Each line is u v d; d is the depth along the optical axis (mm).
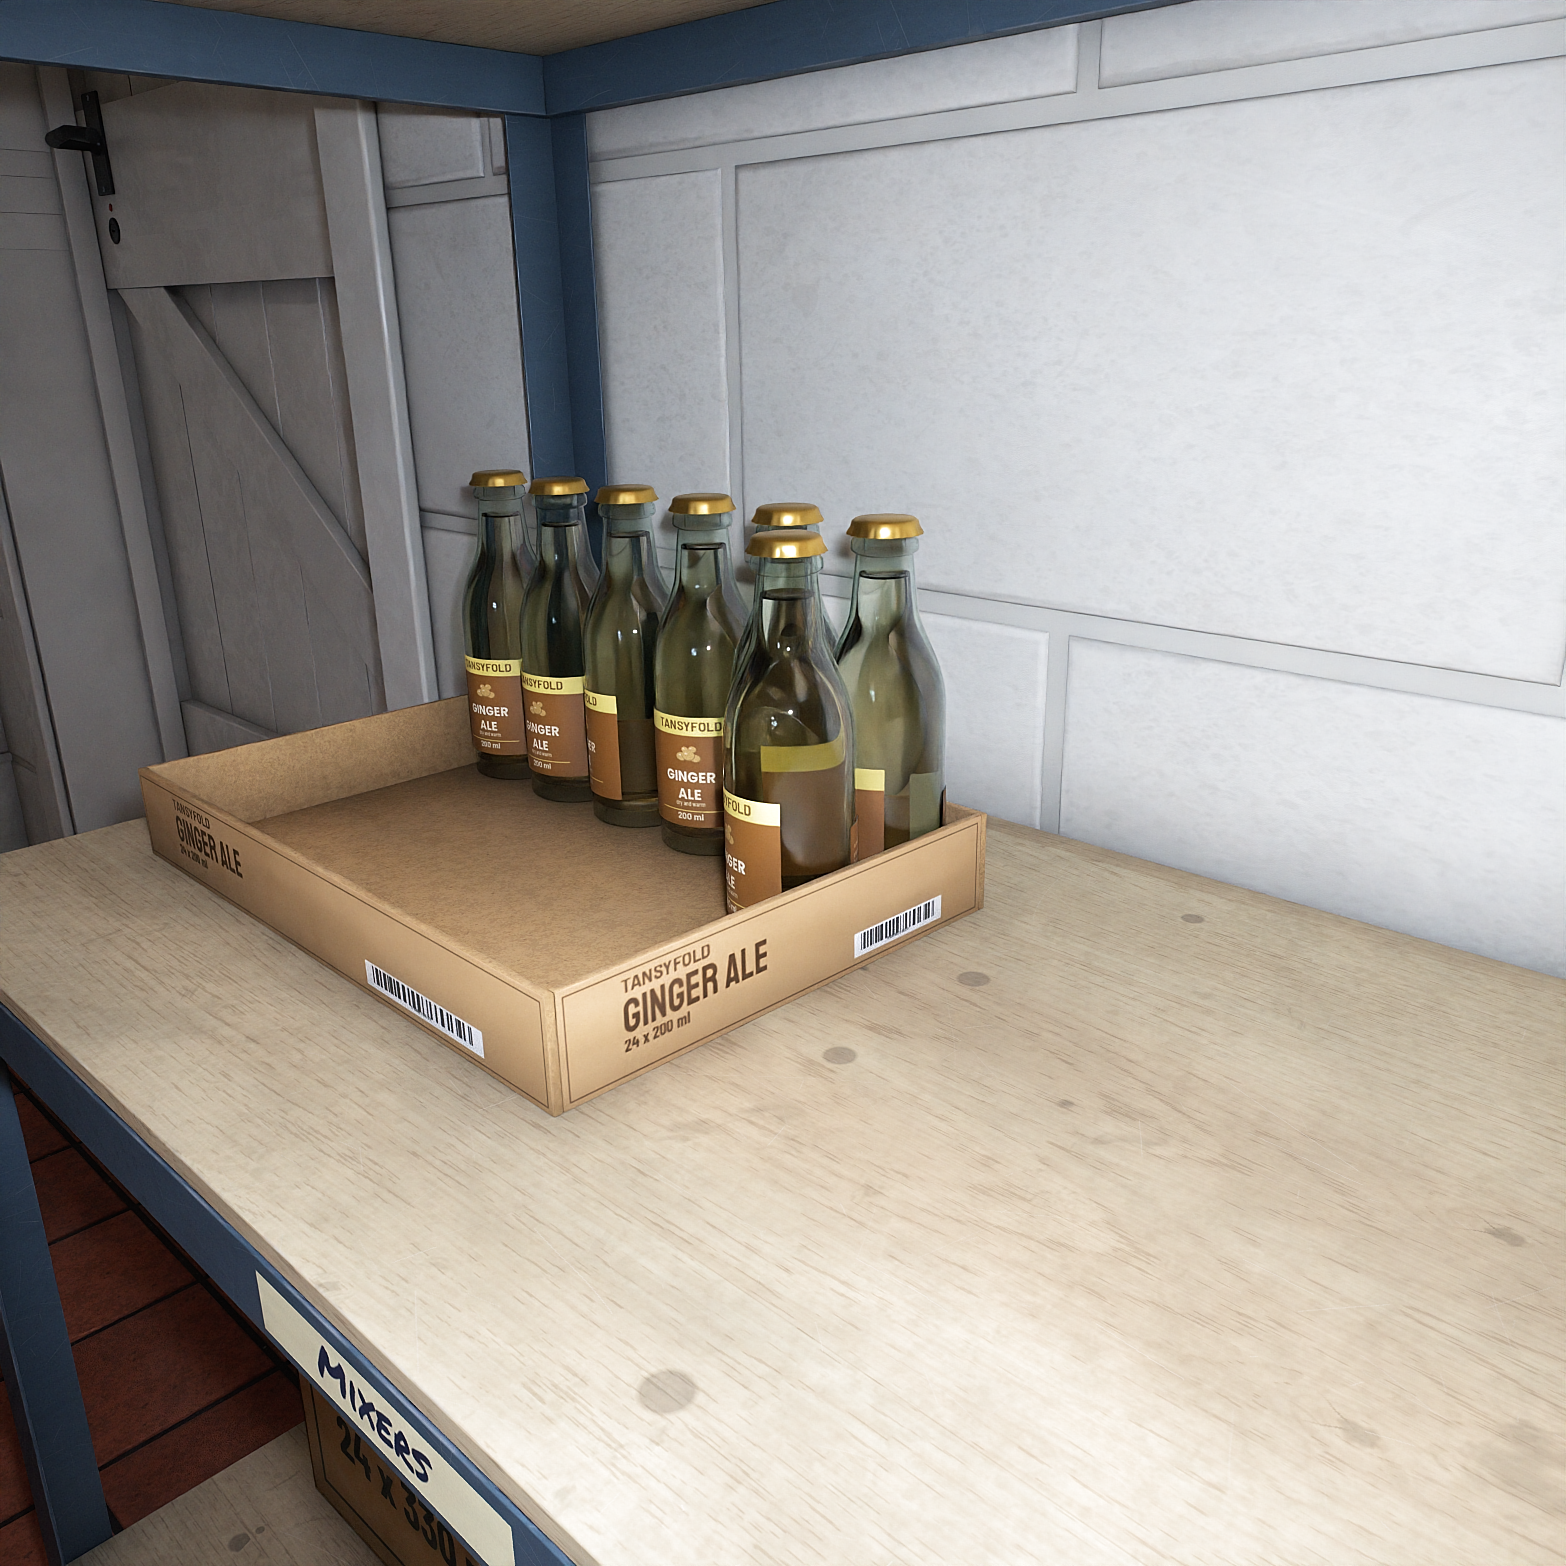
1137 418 603
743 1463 314
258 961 564
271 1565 793
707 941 481
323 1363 380
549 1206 405
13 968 563
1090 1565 287
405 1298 369
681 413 811
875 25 627
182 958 569
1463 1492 303
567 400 870
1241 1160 420
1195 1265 375
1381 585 546
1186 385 583
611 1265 379
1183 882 622
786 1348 348
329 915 542
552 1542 306
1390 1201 400
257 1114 456
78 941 587
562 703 707
